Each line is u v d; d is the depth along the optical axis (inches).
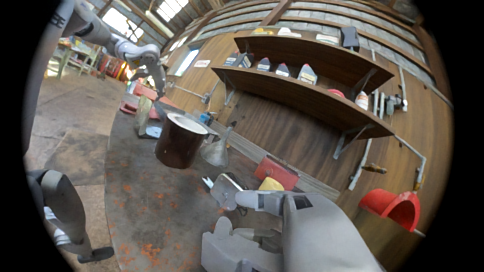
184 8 107.54
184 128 6.55
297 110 22.08
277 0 45.26
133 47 5.33
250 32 36.32
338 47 10.86
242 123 27.76
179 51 74.18
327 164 16.56
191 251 2.15
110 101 51.45
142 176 4.18
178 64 71.06
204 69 42.67
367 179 10.68
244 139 25.50
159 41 163.76
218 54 41.25
